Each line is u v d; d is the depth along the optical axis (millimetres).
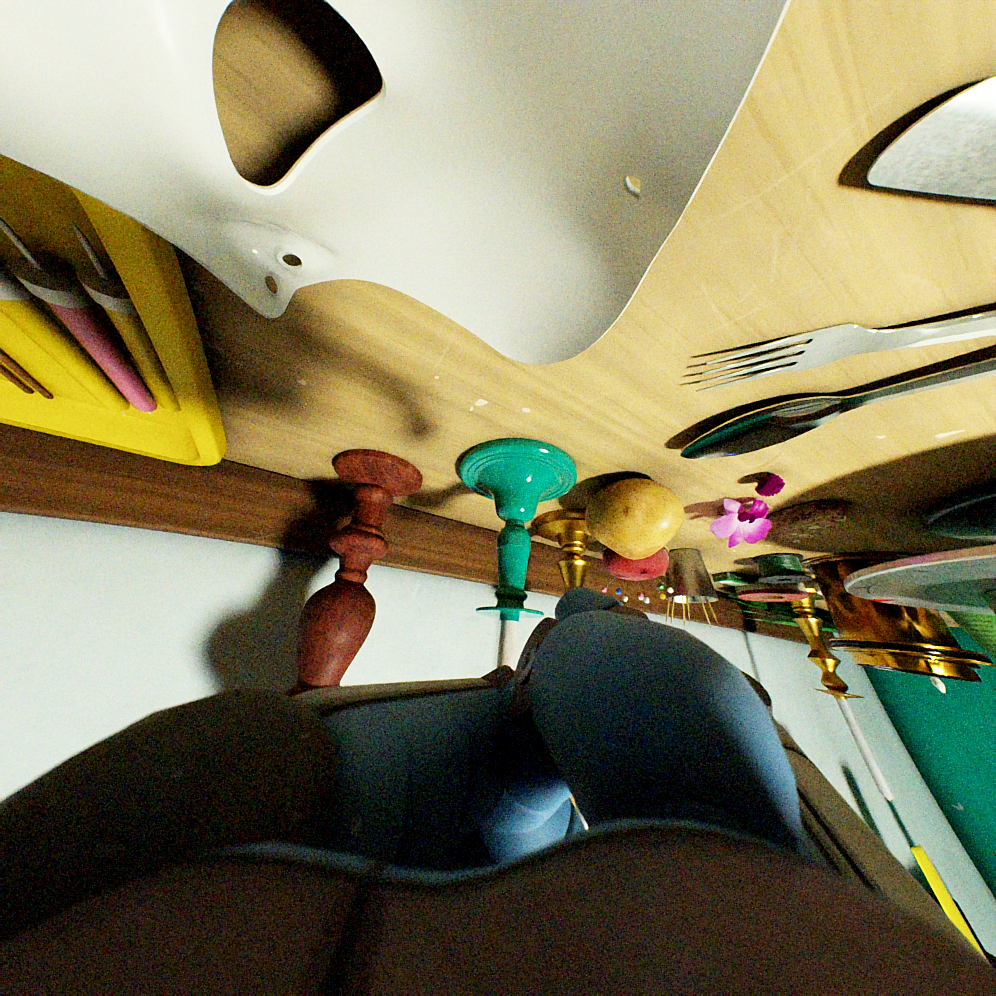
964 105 96
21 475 238
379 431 239
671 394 188
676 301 140
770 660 711
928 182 106
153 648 247
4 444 240
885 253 126
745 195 111
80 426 234
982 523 276
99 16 64
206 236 100
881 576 262
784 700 682
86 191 76
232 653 265
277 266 124
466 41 66
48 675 226
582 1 54
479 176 95
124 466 261
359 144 86
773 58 91
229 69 99
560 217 96
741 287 135
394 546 345
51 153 73
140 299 136
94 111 71
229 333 172
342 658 220
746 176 107
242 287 110
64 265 150
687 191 65
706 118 56
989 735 805
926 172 105
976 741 816
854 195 112
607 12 53
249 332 170
